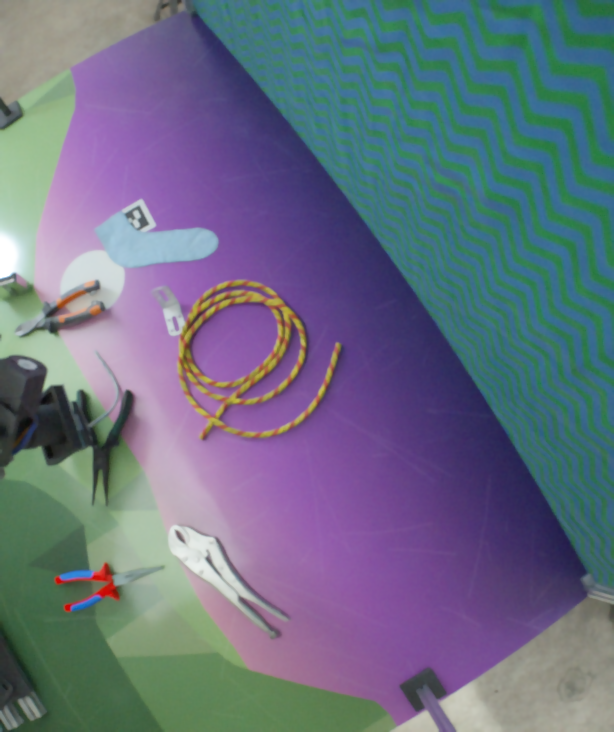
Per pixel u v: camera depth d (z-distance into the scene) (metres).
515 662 1.574
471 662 0.839
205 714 0.820
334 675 0.836
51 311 0.930
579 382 0.609
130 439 0.907
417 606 0.858
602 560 0.782
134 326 0.943
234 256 0.968
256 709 0.823
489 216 0.598
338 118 0.807
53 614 0.848
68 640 0.839
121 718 0.814
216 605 0.857
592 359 0.559
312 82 0.805
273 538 0.879
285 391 0.923
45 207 0.990
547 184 0.468
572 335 0.573
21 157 1.016
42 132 1.027
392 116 0.656
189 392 0.916
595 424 0.620
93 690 0.823
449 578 0.867
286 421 0.914
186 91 1.041
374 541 0.879
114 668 0.832
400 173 0.738
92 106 1.038
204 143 1.014
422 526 0.883
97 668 0.831
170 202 0.989
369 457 0.904
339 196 0.991
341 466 0.901
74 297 0.933
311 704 0.826
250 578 0.866
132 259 0.965
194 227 0.979
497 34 0.393
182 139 1.017
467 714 1.542
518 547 0.876
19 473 0.893
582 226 0.456
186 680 0.831
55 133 1.026
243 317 0.947
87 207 0.989
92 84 1.051
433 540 0.879
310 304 0.951
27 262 0.968
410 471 0.900
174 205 0.988
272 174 1.000
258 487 0.894
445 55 0.478
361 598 0.861
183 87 1.044
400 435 0.911
